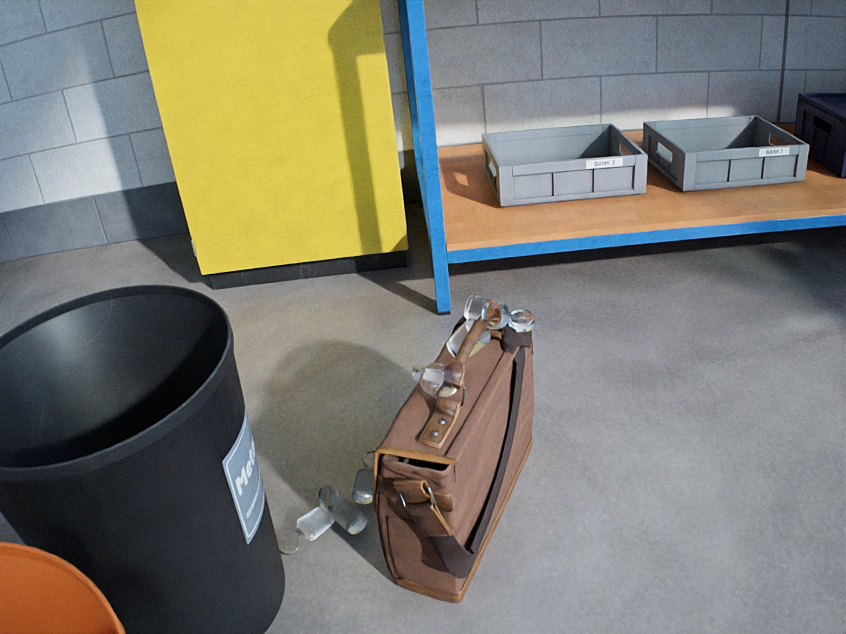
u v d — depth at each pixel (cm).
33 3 193.3
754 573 99.0
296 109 169.3
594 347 156.6
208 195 180.6
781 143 206.3
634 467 123.2
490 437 101.0
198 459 78.1
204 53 160.1
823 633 87.2
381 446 91.0
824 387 133.8
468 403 96.6
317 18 157.2
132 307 100.9
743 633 90.4
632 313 166.7
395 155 177.1
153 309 100.8
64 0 194.0
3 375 91.5
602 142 198.7
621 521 112.9
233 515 87.0
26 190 228.3
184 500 78.1
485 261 197.5
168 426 72.1
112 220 236.8
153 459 72.5
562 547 110.0
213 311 93.8
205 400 76.5
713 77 216.4
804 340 148.6
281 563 108.1
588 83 217.5
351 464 132.9
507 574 106.8
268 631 101.7
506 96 219.5
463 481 93.0
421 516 90.4
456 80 216.1
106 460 68.4
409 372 156.4
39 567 57.2
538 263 193.3
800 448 120.3
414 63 140.9
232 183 179.2
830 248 183.9
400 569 103.0
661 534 109.1
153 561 79.1
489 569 108.1
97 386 104.8
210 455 80.0
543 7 203.7
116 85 210.8
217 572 87.1
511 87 217.9
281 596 105.9
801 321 155.1
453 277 191.5
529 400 120.6
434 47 210.1
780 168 174.8
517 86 217.7
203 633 90.6
